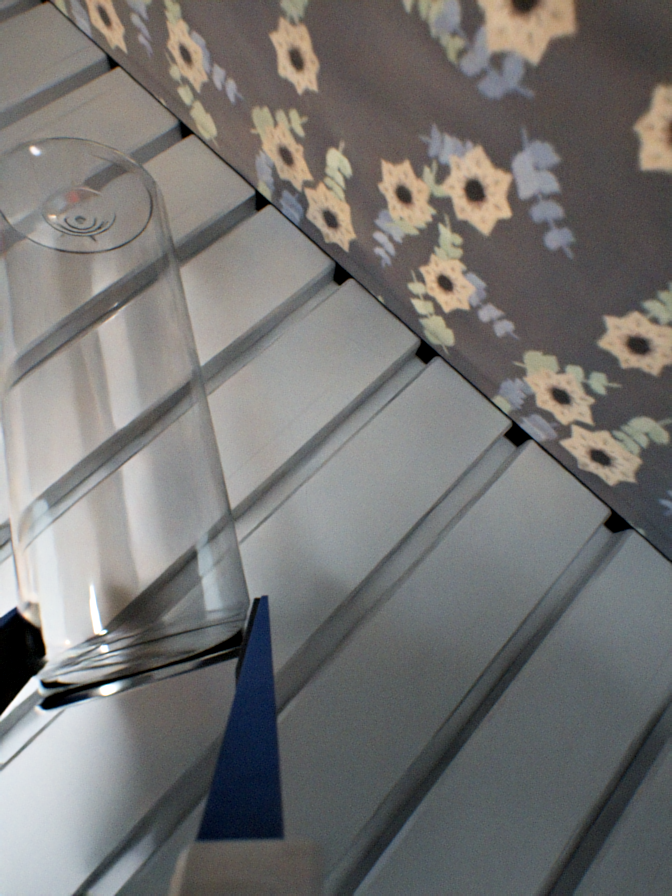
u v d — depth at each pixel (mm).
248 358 228
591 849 178
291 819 167
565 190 139
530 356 188
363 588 203
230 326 219
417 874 167
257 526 195
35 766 165
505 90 133
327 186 205
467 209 165
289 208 233
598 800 190
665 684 193
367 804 171
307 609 187
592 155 128
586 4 110
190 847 74
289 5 163
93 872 159
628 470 191
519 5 119
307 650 194
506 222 158
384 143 171
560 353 177
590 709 187
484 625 192
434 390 220
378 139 172
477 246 172
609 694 190
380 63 153
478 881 168
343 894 169
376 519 200
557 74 122
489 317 189
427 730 179
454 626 191
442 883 167
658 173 121
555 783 179
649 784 182
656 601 202
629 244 136
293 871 71
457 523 203
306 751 174
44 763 165
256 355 217
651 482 187
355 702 180
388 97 159
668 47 105
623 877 173
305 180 213
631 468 189
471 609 193
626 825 177
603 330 159
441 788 175
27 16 259
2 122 245
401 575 204
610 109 119
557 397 192
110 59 1380
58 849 159
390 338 225
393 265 208
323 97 177
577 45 116
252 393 211
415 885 166
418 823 171
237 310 222
